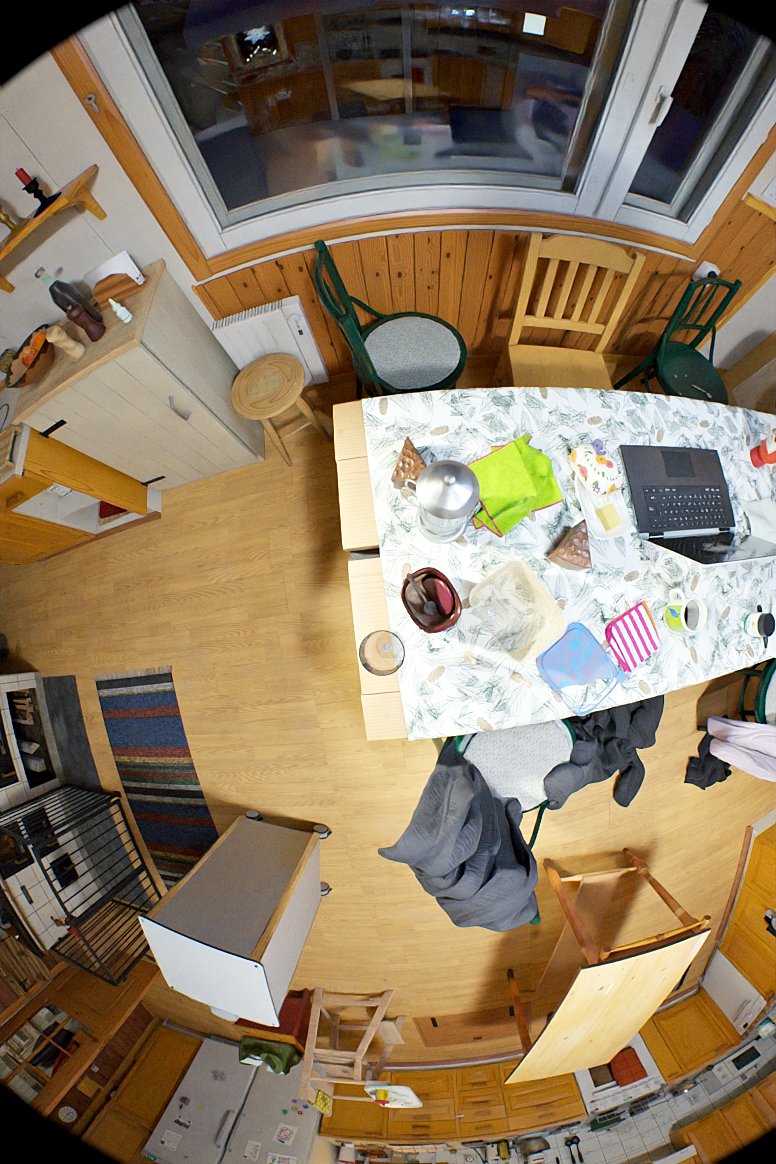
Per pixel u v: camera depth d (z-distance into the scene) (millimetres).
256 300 971
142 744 1491
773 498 790
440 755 925
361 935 1404
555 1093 686
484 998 1341
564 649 768
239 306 973
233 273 818
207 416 1073
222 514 1574
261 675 1519
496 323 1317
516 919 605
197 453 1294
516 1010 1025
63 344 538
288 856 1169
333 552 1554
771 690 1012
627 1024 625
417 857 589
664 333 977
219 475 1590
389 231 807
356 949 1394
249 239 700
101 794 1424
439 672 769
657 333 1323
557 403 809
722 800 1426
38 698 1457
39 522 1064
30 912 714
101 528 1444
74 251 444
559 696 752
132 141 221
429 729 755
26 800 1092
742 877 1313
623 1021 630
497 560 785
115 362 660
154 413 947
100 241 470
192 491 1586
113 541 1577
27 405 611
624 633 758
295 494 1575
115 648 1534
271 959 691
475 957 1381
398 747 1490
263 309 962
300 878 1067
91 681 1522
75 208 312
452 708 761
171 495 1588
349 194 637
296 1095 748
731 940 1117
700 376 1129
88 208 329
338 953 1391
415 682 768
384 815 1465
